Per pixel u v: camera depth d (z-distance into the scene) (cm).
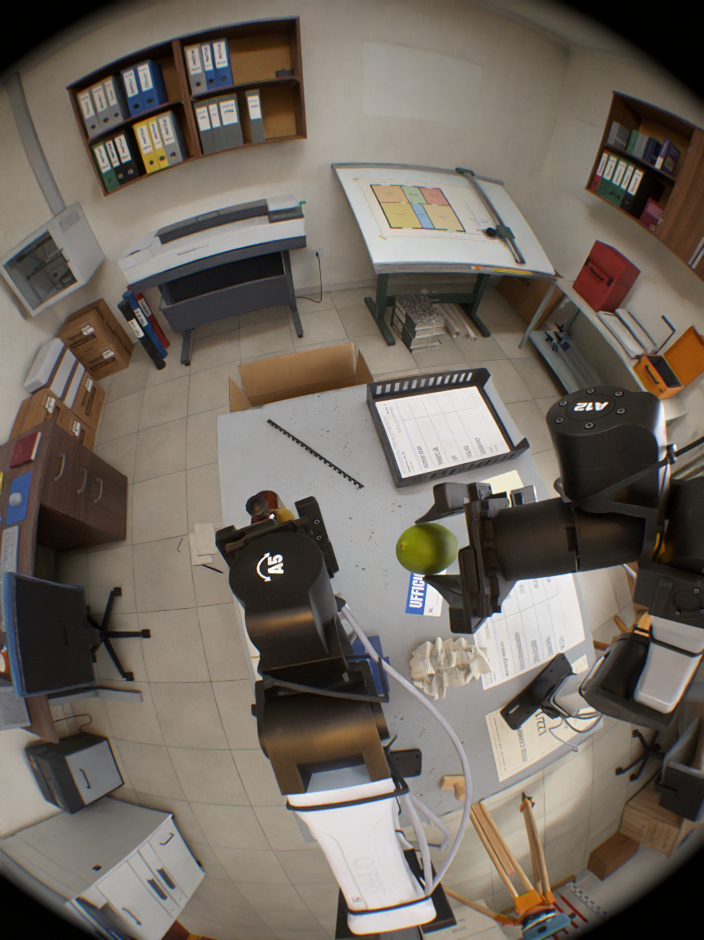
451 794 36.1
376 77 68.3
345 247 197.8
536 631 50.9
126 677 111.4
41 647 56.2
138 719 104.9
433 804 35.3
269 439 71.3
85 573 138.8
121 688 111.9
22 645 48.1
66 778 49.3
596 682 19.7
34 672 47.9
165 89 47.3
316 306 225.1
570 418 12.8
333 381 138.2
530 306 209.8
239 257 142.4
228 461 69.2
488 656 49.8
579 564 15.2
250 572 16.2
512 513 19.0
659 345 108.0
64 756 58.5
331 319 217.1
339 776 12.5
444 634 52.6
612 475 11.1
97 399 185.2
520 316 225.8
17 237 81.6
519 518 18.2
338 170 124.5
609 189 70.1
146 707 108.8
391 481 66.3
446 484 19.6
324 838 8.8
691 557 7.2
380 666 17.8
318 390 141.7
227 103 63.5
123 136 57.7
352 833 8.9
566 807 65.3
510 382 190.3
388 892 5.3
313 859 68.2
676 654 9.4
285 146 112.8
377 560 59.4
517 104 70.6
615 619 117.2
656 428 8.5
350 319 216.7
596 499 11.8
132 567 142.0
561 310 188.4
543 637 50.2
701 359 75.3
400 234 126.5
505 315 224.7
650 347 103.6
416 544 28.7
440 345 204.3
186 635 128.1
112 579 138.4
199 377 196.2
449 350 202.2
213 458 169.0
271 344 206.7
